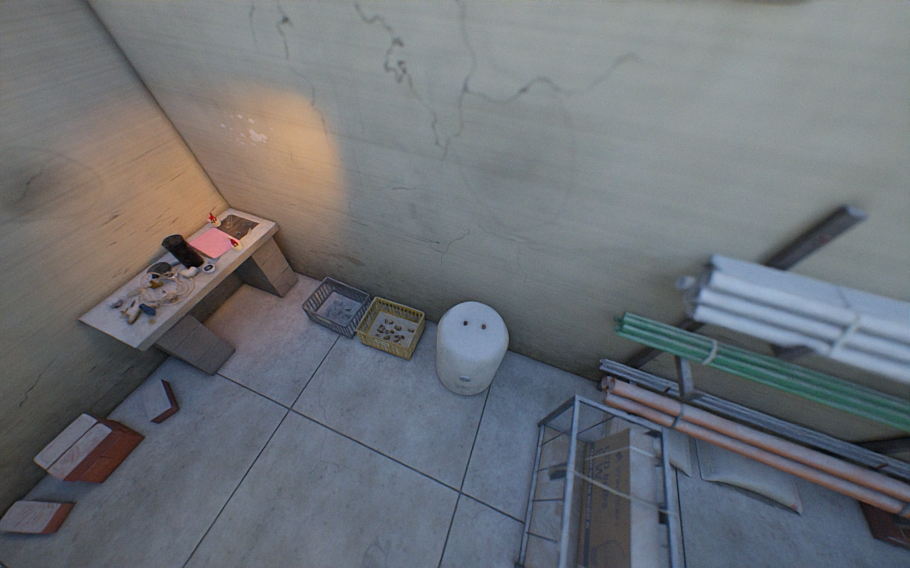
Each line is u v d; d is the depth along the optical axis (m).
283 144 1.439
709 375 1.523
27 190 1.252
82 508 1.523
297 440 1.744
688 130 0.810
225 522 1.505
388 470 1.664
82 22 1.254
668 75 0.743
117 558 1.412
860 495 1.263
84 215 1.436
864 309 0.847
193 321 1.717
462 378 1.569
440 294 1.920
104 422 1.615
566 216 1.149
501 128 0.994
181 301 1.608
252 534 1.480
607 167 0.959
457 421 1.835
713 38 0.670
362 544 1.469
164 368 1.986
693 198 0.932
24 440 1.478
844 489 1.274
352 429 1.789
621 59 0.754
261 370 1.997
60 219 1.366
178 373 1.968
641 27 0.699
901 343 0.755
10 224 1.237
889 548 1.519
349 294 2.407
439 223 1.440
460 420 1.839
